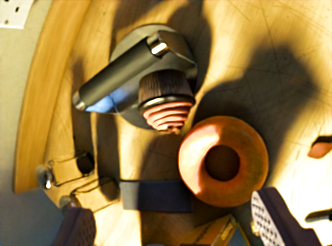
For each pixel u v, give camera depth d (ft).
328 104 0.770
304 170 0.840
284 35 0.812
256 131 0.913
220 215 1.019
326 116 0.779
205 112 0.998
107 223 1.333
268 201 0.324
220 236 0.820
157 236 1.184
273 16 0.818
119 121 1.197
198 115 1.013
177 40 0.896
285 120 0.857
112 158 1.246
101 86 0.899
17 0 0.796
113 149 1.235
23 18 0.881
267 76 0.868
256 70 0.884
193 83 0.998
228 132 0.858
